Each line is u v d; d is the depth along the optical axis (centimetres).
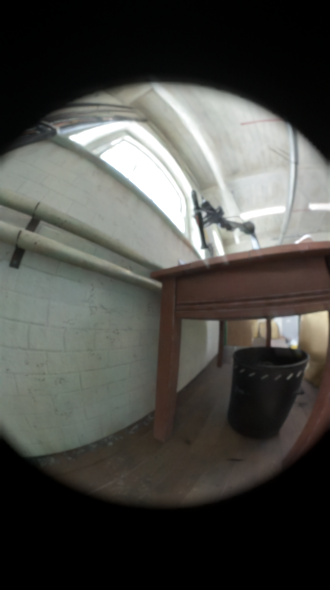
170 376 35.2
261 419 21.8
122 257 47.8
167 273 40.7
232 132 72.5
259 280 25.9
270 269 24.2
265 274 25.0
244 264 28.6
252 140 71.4
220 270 33.7
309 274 16.4
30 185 14.1
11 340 14.4
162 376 36.8
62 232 27.6
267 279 24.5
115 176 41.9
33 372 17.2
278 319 283.0
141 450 22.5
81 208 31.9
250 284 27.4
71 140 15.3
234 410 34.2
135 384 45.5
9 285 15.4
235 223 52.6
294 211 185.2
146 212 62.4
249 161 125.4
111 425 30.4
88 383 29.8
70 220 24.3
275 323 240.1
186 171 180.5
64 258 24.7
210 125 71.8
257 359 55.2
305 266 17.3
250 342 179.0
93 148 42.3
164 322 41.3
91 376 31.4
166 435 29.3
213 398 61.0
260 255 22.9
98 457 14.5
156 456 19.9
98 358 35.0
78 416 22.5
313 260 15.5
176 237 90.3
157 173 159.1
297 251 16.6
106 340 38.7
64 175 22.9
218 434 28.9
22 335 17.3
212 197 266.6
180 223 179.5
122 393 39.3
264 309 23.6
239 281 29.5
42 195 19.1
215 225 345.9
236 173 171.0
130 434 30.9
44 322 23.1
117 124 36.7
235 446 19.1
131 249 43.4
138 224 56.5
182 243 98.3
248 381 33.0
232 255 27.8
